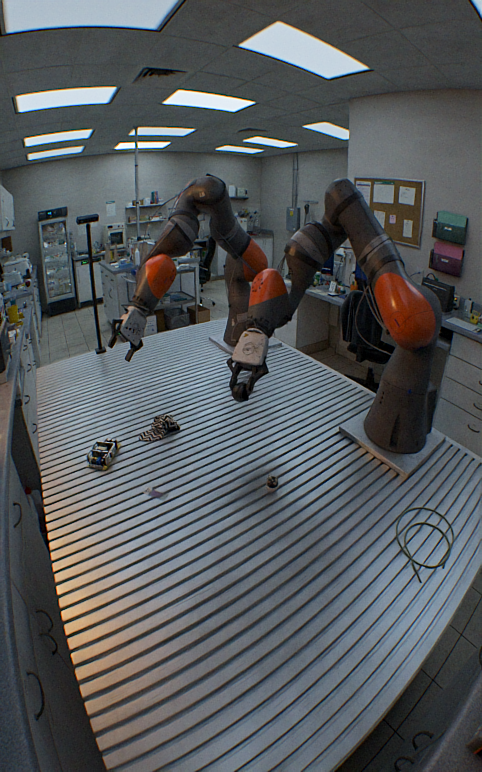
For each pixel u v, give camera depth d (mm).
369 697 457
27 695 454
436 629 547
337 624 589
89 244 1512
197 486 926
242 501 882
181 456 1032
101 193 6109
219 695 474
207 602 635
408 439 1004
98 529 769
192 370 1545
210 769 365
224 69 2482
